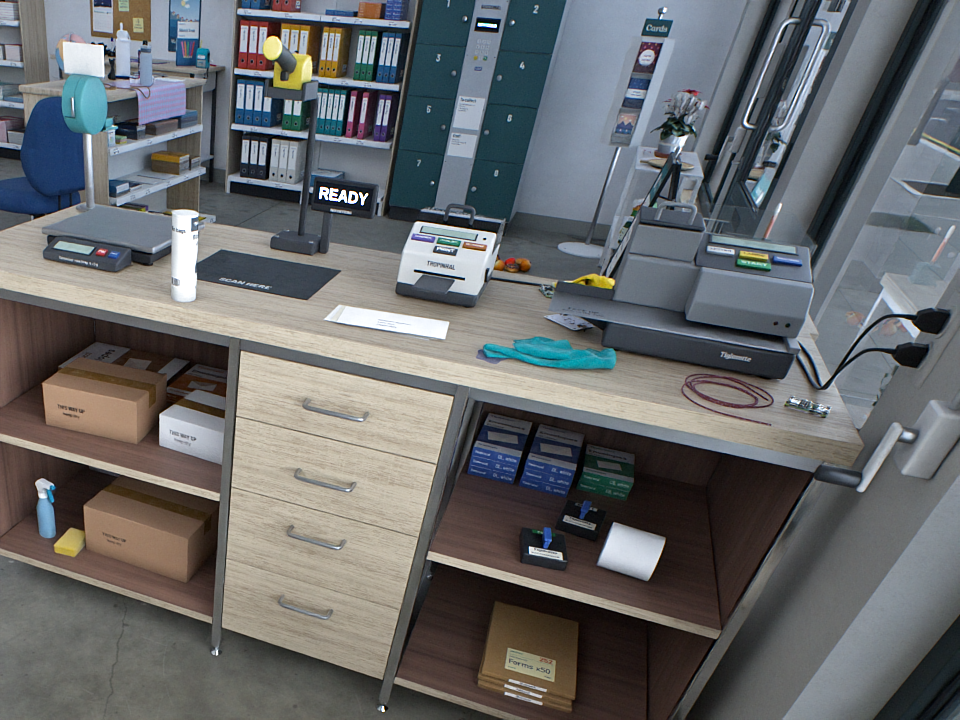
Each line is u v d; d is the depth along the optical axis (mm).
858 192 2498
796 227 2608
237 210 6414
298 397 1661
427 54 5700
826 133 2453
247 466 1810
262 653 2216
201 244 2032
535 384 1439
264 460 1782
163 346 2461
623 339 1542
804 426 1331
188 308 1638
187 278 1638
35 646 2189
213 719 2009
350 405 1624
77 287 1714
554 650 2038
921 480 1179
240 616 2081
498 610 2158
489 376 1464
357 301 1733
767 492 1576
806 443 1316
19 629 2241
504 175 5921
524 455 2127
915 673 1242
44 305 1791
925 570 1168
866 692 1305
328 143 6672
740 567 1596
